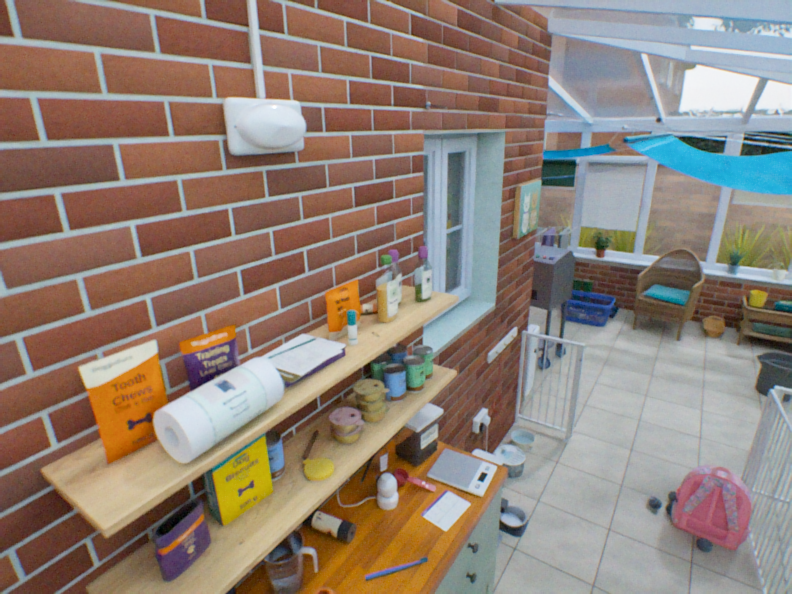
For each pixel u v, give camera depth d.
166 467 0.800
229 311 1.085
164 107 0.871
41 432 0.790
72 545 0.868
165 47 0.852
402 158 1.577
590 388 3.867
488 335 2.611
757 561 2.221
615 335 4.839
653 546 2.383
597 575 2.237
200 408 0.804
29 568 0.810
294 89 1.129
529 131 2.590
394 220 1.612
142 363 0.815
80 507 0.715
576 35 2.651
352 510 1.529
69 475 0.783
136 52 0.816
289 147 1.111
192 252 0.982
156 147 0.873
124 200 0.841
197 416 0.792
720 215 4.798
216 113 0.965
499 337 2.798
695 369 4.123
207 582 0.911
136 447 0.842
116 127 0.807
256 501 1.103
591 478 2.870
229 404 0.841
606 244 5.465
